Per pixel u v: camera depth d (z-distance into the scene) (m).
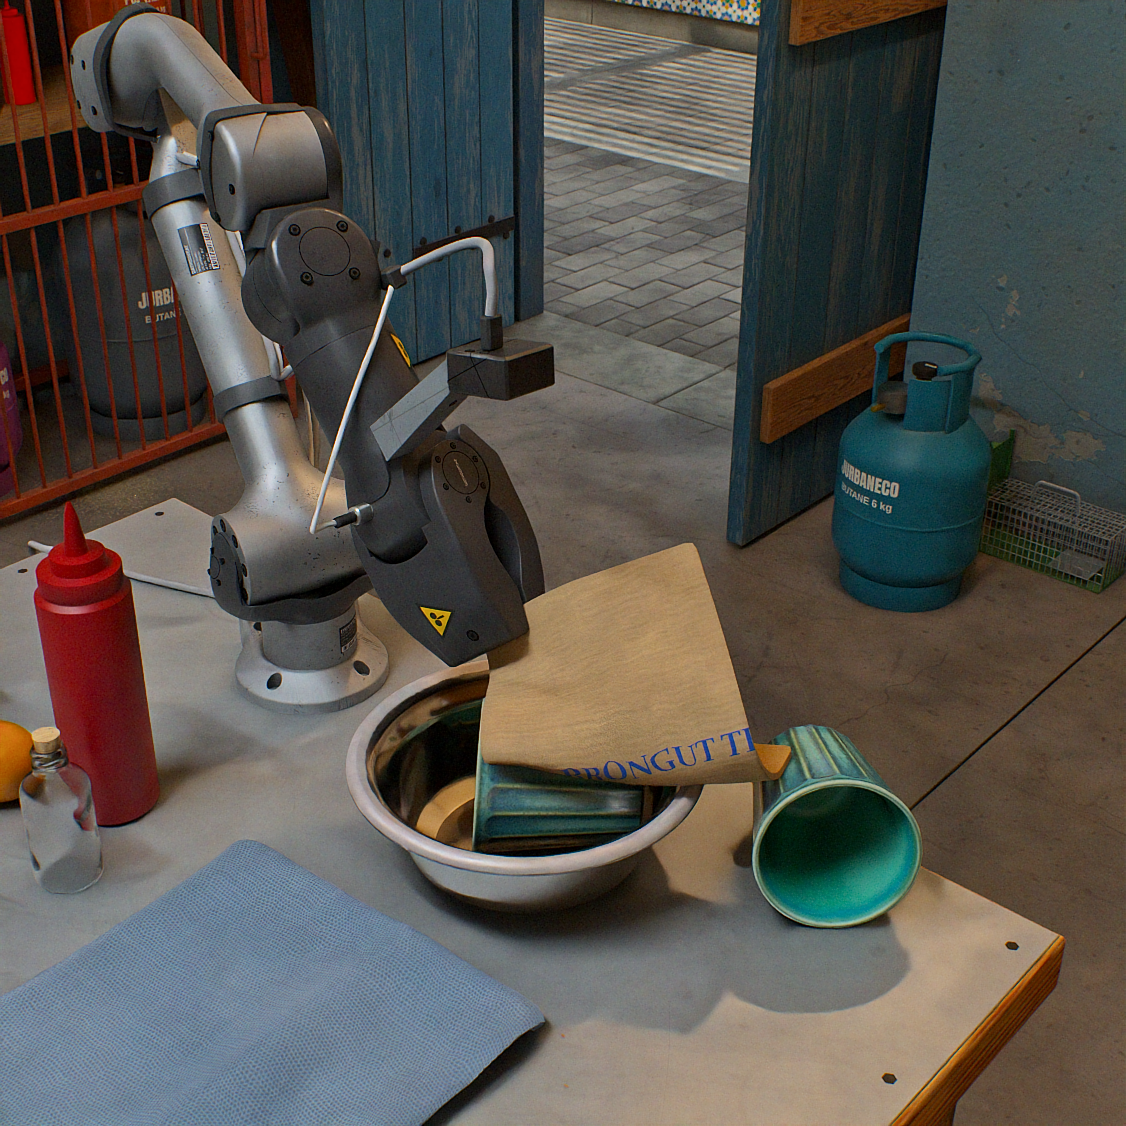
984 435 2.802
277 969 0.876
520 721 0.917
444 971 0.863
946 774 2.452
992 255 2.959
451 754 1.025
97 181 3.550
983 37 2.819
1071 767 2.468
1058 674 2.694
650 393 3.704
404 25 3.445
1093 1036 1.988
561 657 0.940
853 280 3.029
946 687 2.657
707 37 6.953
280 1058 0.807
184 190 1.106
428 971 0.863
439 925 0.923
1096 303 2.859
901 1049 0.843
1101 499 2.992
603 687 0.912
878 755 2.492
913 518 2.750
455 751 1.027
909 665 2.714
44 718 1.099
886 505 2.755
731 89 6.281
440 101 3.594
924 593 2.846
